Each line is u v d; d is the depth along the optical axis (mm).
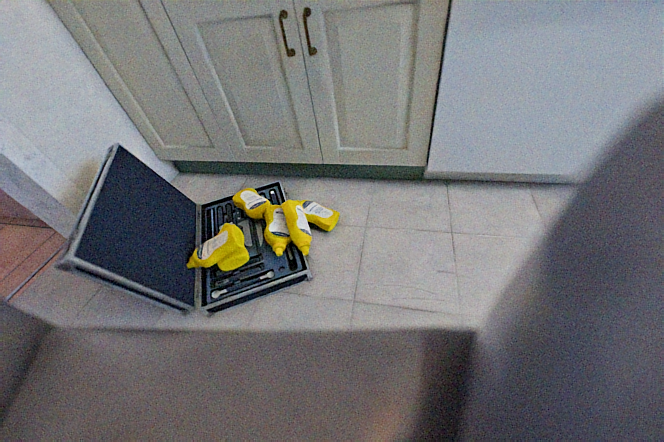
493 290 819
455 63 775
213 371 306
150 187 929
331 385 285
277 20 792
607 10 638
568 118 823
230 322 846
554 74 749
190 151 1234
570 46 699
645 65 698
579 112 805
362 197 1154
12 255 1159
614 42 677
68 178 962
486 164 986
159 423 265
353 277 903
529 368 145
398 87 864
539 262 173
